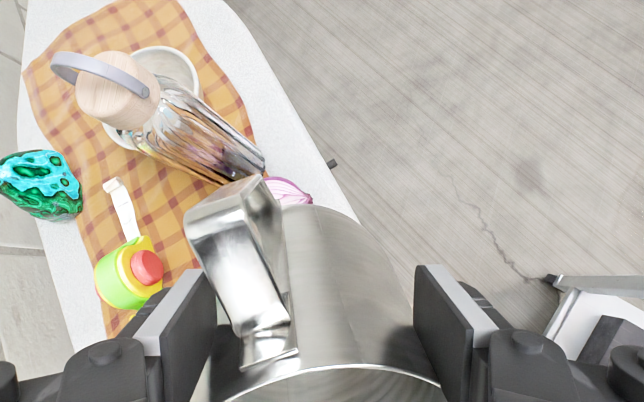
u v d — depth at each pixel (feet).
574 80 4.094
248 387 0.276
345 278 0.397
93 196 1.647
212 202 0.281
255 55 1.621
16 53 2.642
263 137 1.532
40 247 1.965
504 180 4.045
